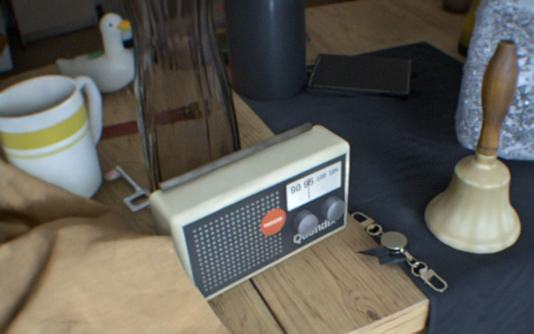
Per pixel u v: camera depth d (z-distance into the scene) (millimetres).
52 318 347
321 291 428
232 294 425
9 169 441
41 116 429
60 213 447
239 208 385
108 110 631
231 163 400
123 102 644
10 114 474
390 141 580
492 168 440
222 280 414
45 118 432
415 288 431
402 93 635
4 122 426
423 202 507
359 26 817
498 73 385
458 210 457
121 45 621
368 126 602
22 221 471
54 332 347
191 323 395
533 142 492
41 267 373
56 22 2634
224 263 405
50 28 2680
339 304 419
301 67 635
